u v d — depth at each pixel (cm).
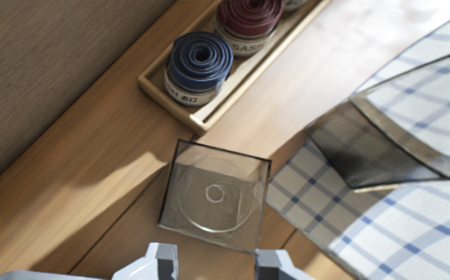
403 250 26.7
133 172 32.1
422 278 26.2
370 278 26.3
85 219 31.2
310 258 27.4
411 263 26.5
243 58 33.3
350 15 34.2
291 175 29.7
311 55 33.4
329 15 34.6
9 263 30.9
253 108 32.5
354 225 27.6
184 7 37.6
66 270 30.0
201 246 29.0
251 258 28.1
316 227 27.9
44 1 23.1
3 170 35.8
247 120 32.1
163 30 37.0
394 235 27.1
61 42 28.0
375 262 26.6
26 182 33.3
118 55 38.2
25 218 32.1
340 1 34.9
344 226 27.6
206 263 28.5
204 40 28.2
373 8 34.1
